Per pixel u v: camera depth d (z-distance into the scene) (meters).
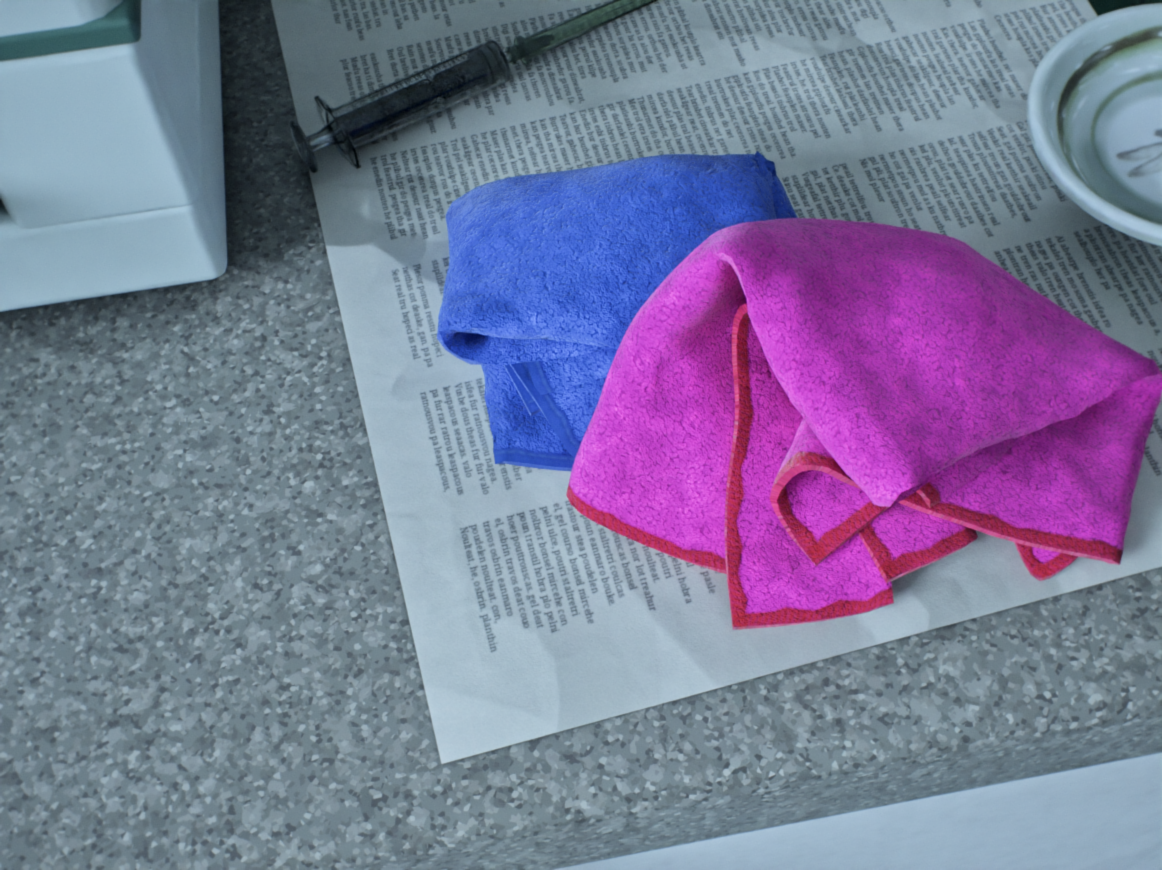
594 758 0.376
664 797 0.374
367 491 0.420
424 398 0.435
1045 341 0.403
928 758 0.380
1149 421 0.415
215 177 0.451
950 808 0.498
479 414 0.431
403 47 0.511
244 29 0.520
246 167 0.486
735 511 0.398
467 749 0.378
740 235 0.379
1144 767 0.499
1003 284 0.411
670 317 0.383
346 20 0.519
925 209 0.465
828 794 0.389
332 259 0.463
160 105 0.392
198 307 0.456
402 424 0.430
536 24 0.514
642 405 0.391
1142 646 0.386
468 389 0.436
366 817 0.370
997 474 0.399
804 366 0.376
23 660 0.396
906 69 0.497
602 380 0.418
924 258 0.403
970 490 0.397
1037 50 0.499
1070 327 0.410
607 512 0.402
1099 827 0.547
